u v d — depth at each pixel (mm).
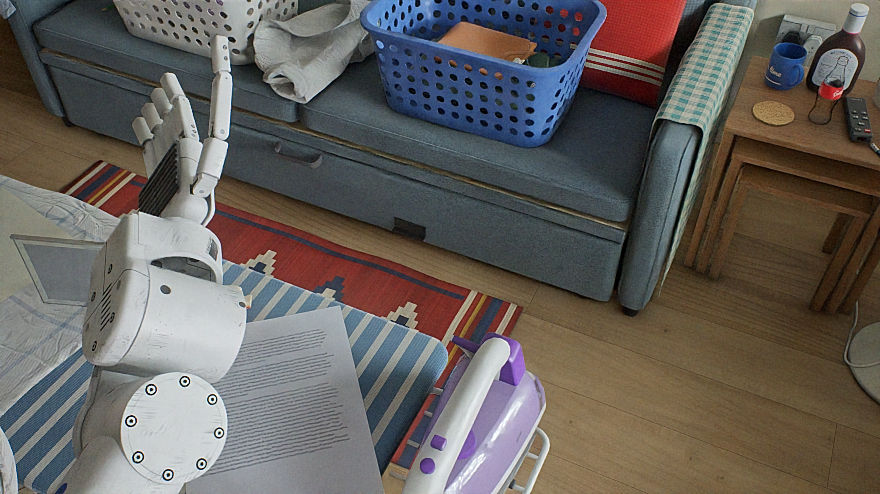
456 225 2276
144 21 2385
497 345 891
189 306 603
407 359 1038
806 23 2413
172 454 573
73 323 1078
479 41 2157
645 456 1960
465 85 2013
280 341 1057
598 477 1920
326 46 2299
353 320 1083
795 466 1944
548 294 2323
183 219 671
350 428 966
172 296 597
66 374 1021
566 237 2126
